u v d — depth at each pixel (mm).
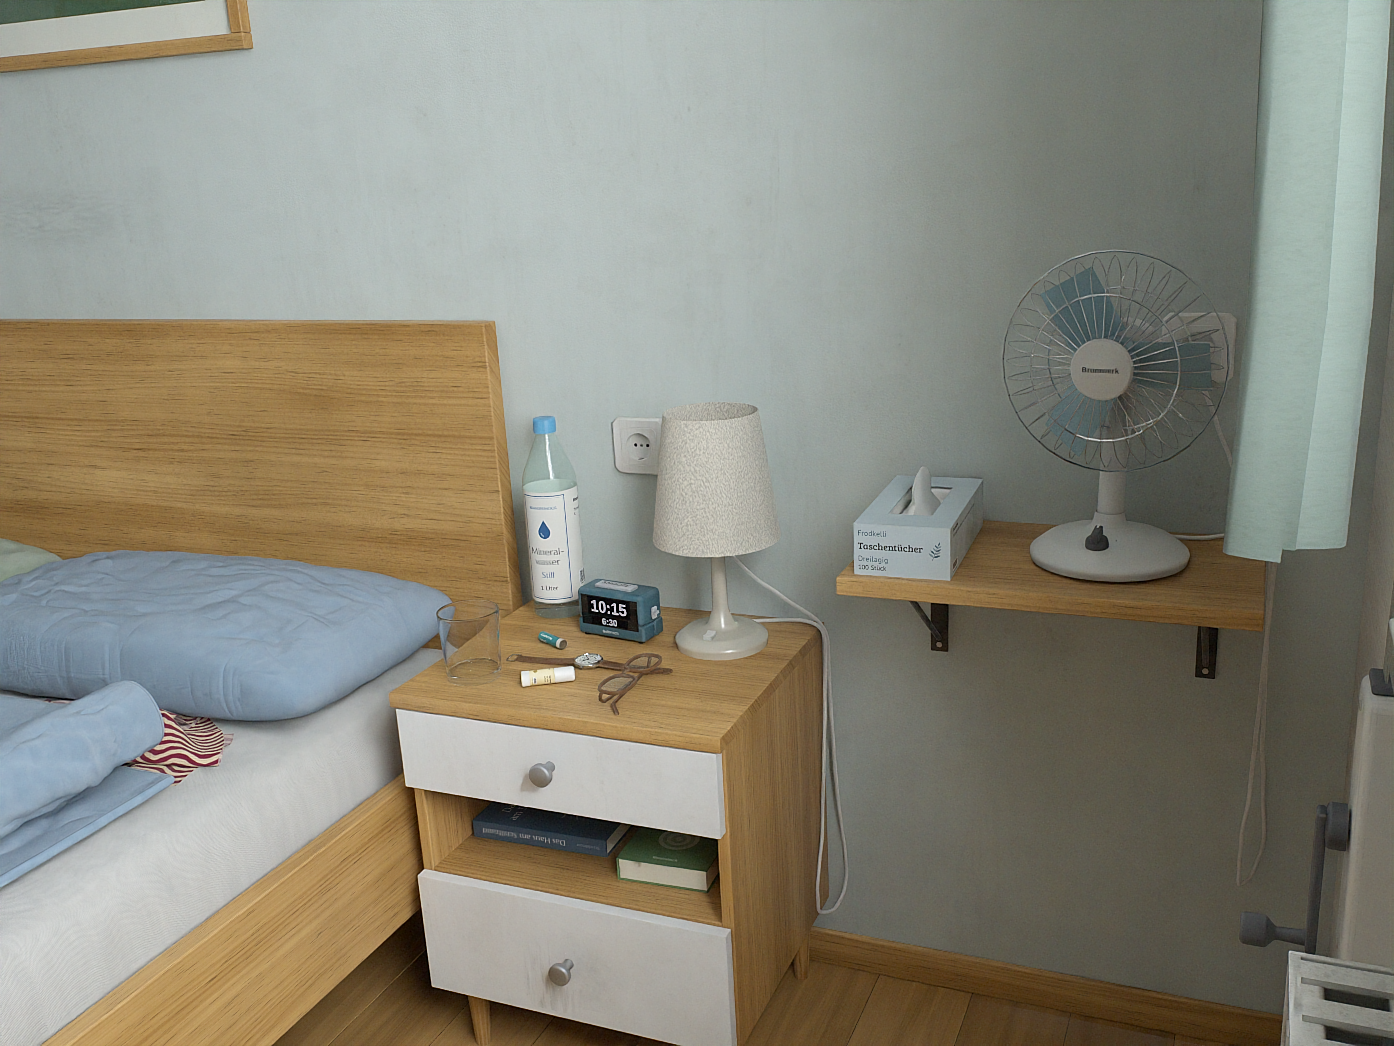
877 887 1930
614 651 1760
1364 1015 671
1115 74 1499
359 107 1898
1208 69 1461
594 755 1565
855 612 1818
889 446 1730
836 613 1830
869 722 1858
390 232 1937
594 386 1877
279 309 2057
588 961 1661
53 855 1404
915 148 1609
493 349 1895
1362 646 1516
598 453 1906
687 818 1538
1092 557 1455
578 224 1815
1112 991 1816
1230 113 1465
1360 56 790
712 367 1797
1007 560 1543
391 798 1736
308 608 1819
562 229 1827
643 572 1934
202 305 2115
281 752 1670
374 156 1911
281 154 1973
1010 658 1748
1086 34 1499
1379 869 900
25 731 1418
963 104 1572
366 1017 1924
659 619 1801
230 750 1679
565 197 1811
